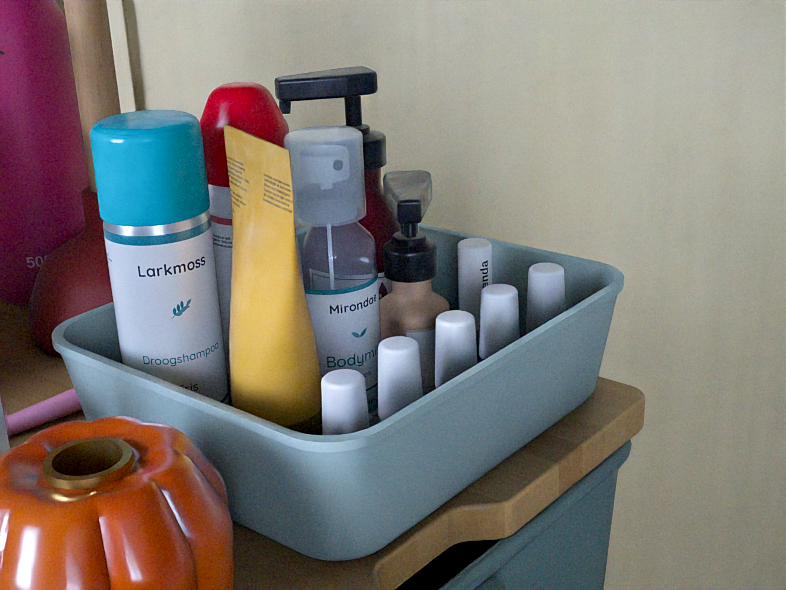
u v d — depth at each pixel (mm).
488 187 901
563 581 533
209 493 379
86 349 515
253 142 433
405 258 514
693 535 1031
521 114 881
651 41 865
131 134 448
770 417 990
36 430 546
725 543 1036
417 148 887
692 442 995
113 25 834
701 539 1033
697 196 912
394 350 448
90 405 494
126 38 838
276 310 437
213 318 491
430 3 847
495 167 895
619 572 1042
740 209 918
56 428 402
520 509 478
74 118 683
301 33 850
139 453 389
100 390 482
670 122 889
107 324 523
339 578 425
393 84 867
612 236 921
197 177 466
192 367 487
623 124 888
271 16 845
